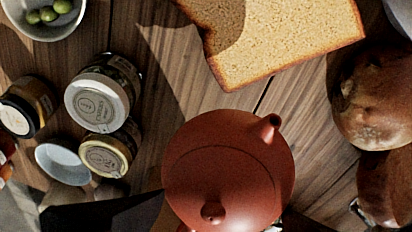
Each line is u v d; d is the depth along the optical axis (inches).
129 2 7.81
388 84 5.39
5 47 10.23
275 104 8.89
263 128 4.64
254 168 4.71
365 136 6.51
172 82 9.45
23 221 132.21
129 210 4.16
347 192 10.85
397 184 6.55
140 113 10.84
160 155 12.27
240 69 7.57
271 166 4.76
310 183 11.07
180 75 9.17
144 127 11.32
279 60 6.98
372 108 5.90
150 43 8.63
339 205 11.63
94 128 8.94
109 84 7.68
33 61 10.39
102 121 8.60
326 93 7.97
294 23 6.14
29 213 119.55
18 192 104.36
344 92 6.70
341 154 9.47
